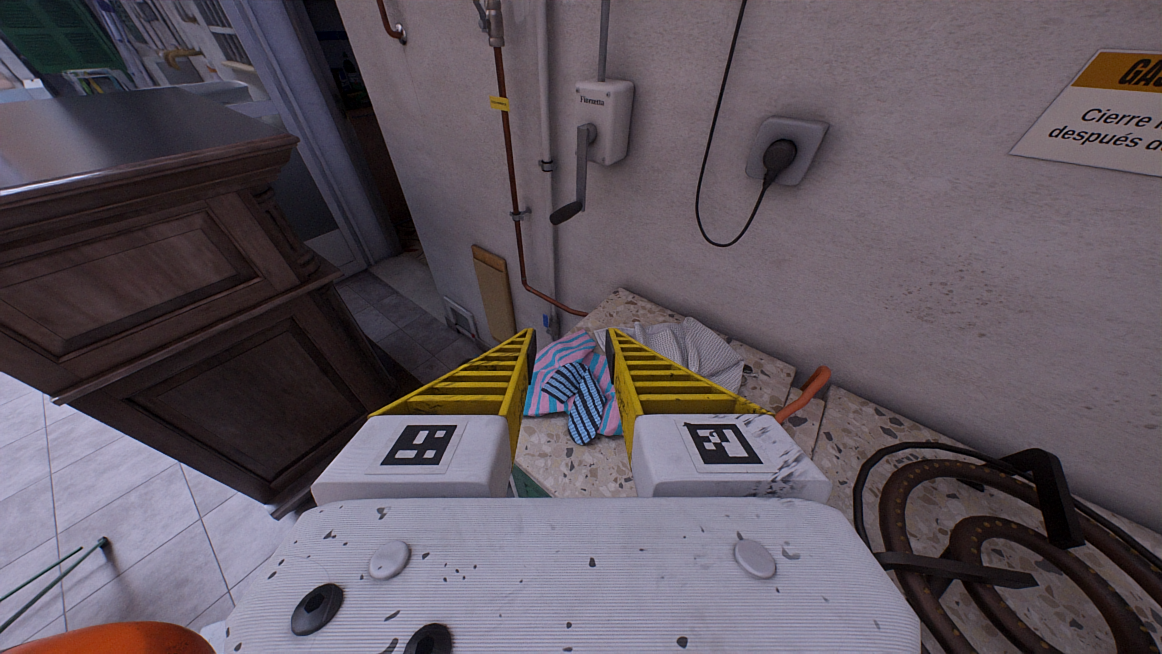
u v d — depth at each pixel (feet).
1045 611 1.305
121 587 3.463
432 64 2.860
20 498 4.081
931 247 1.504
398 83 3.301
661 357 0.409
